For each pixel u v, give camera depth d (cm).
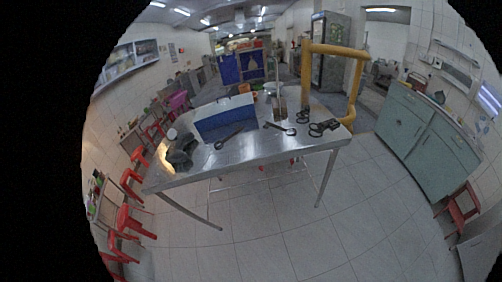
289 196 106.9
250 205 100.3
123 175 56.2
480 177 38.2
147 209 78.6
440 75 60.4
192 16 115.9
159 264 46.2
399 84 95.4
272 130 42.3
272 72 420.7
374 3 65.6
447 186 67.9
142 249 45.3
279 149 36.5
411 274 53.8
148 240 56.4
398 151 128.4
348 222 92.0
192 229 79.9
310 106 54.3
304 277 66.3
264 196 106.2
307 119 46.9
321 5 156.9
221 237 80.5
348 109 136.7
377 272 63.2
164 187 28.2
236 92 278.2
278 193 108.5
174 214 84.8
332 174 121.6
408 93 90.3
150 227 66.8
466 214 50.3
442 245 59.9
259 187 111.6
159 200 90.3
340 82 243.6
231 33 294.7
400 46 223.0
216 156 34.7
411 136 104.9
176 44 173.0
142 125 128.2
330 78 230.7
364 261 70.8
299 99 59.3
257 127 43.7
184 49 234.9
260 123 45.3
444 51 36.4
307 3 189.7
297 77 352.8
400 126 116.1
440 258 51.7
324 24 135.3
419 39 56.7
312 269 70.1
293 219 94.4
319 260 74.3
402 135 116.9
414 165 108.6
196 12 111.2
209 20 227.4
